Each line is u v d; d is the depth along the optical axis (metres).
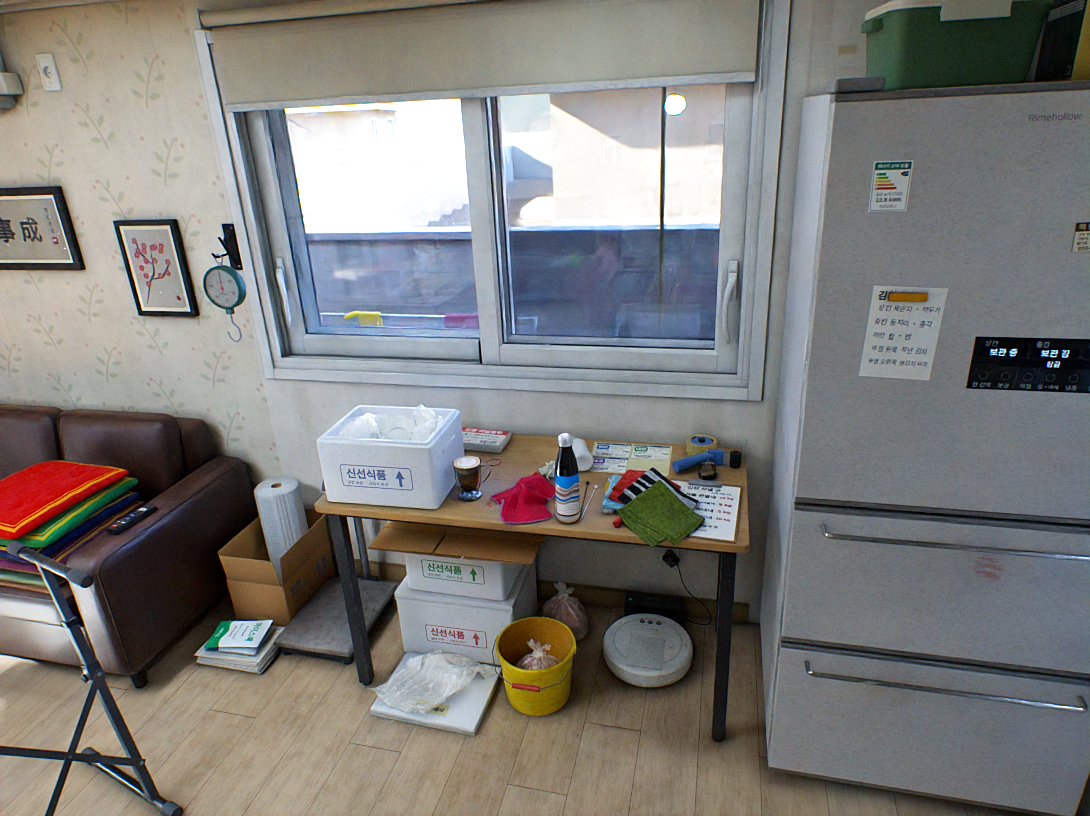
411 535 2.393
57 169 2.673
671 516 1.963
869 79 1.335
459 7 2.092
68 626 1.886
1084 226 1.333
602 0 1.993
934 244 1.408
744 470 2.253
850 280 1.471
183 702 2.438
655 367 2.410
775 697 1.916
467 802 2.029
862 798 1.982
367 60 2.211
